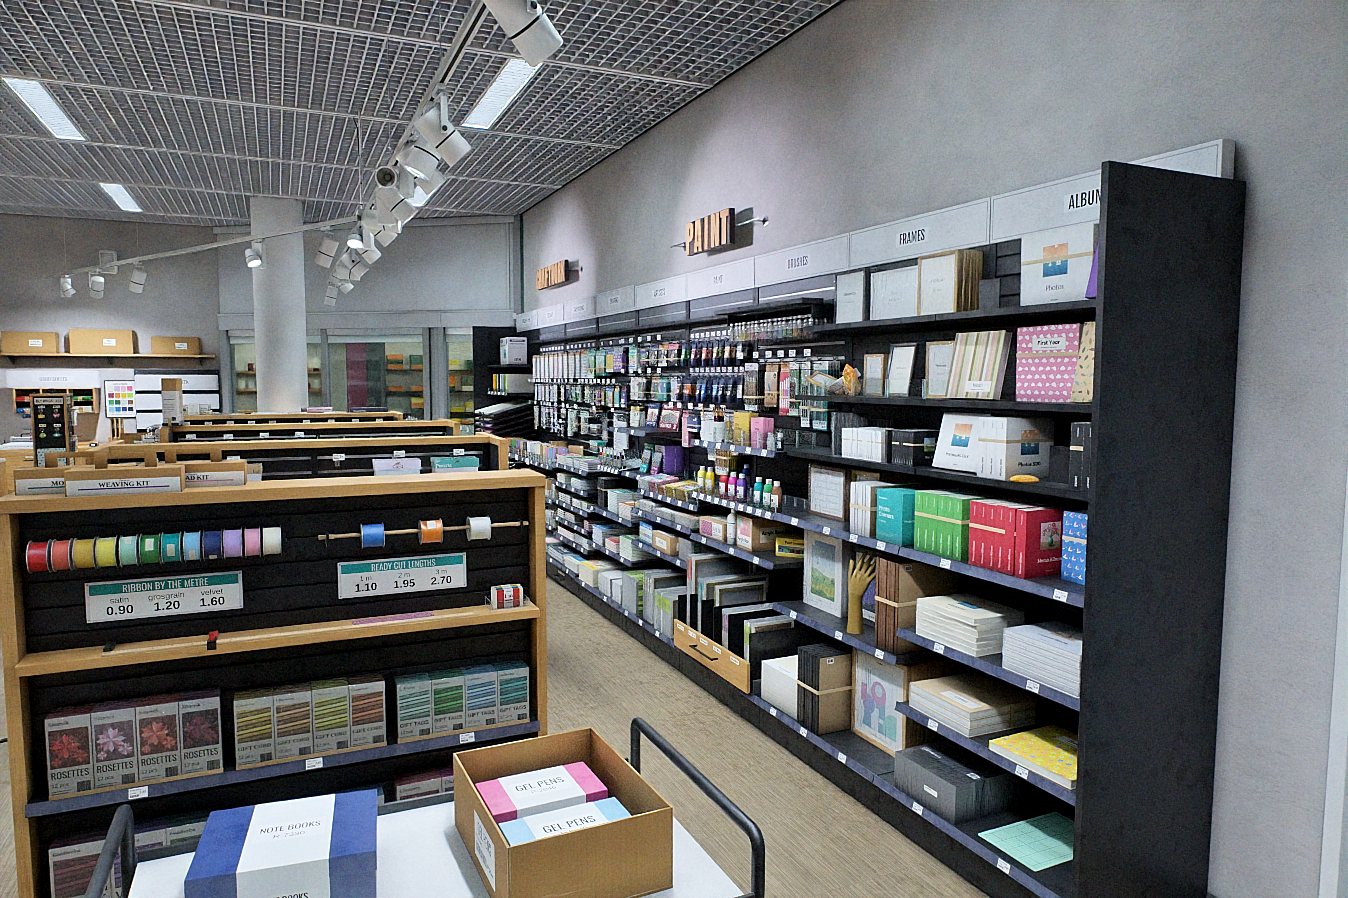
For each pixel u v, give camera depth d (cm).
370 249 593.9
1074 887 245.0
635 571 571.1
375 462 443.5
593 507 641.8
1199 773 262.6
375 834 129.1
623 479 697.2
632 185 678.5
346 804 138.1
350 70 523.5
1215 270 248.5
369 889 125.0
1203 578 256.4
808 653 369.5
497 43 477.5
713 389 524.6
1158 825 256.3
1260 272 248.8
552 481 735.4
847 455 369.0
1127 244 232.8
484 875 132.6
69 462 840.1
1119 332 234.0
